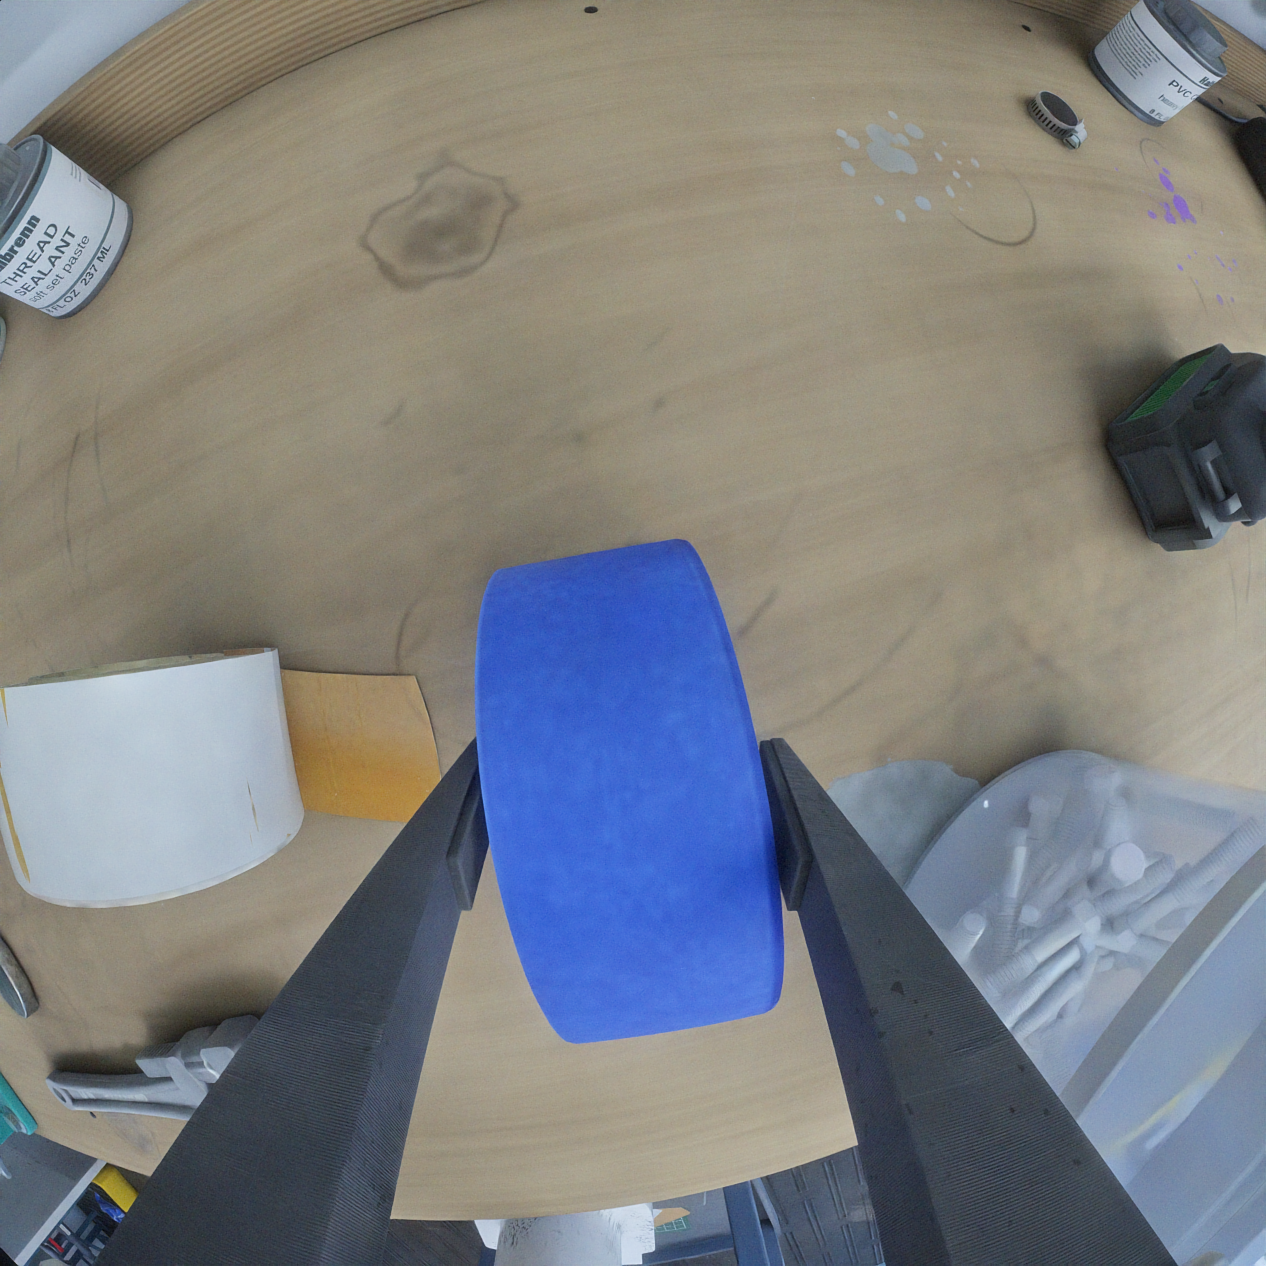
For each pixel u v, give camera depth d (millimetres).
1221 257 203
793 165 192
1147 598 209
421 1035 59
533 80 185
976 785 208
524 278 191
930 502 201
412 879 72
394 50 179
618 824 85
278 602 193
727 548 199
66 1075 189
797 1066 212
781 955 88
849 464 199
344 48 177
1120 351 202
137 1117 202
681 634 98
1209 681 213
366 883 70
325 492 192
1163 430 164
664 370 195
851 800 205
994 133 194
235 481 190
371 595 195
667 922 84
